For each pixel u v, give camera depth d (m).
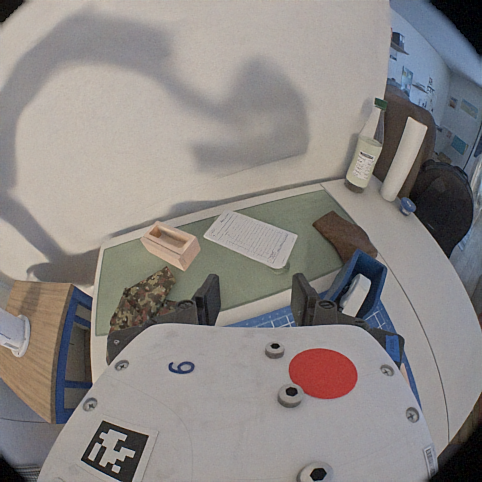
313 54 0.220
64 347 0.263
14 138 0.161
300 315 0.102
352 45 0.189
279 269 0.308
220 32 0.176
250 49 0.209
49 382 0.183
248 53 0.215
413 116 0.294
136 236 0.406
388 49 0.170
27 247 0.357
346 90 0.287
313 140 0.391
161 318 0.093
